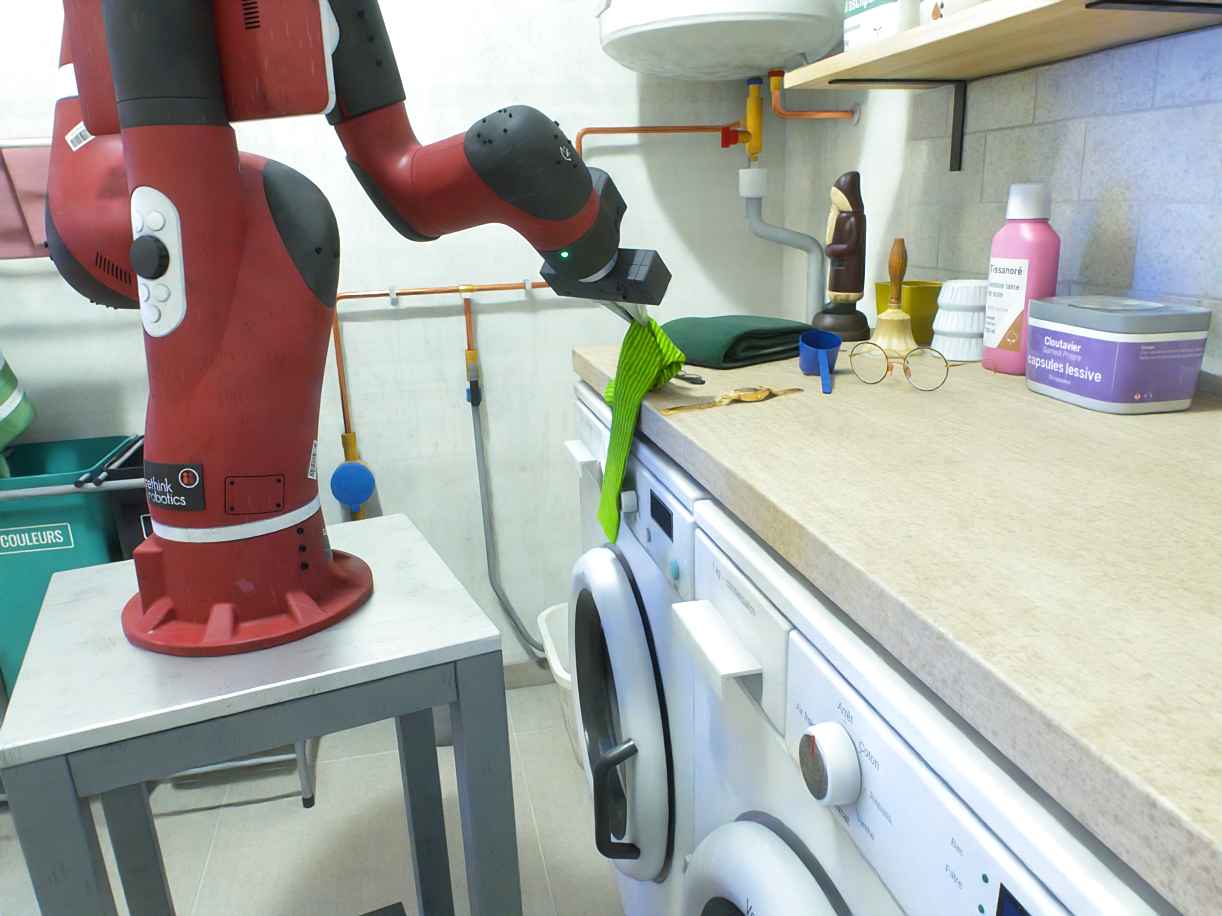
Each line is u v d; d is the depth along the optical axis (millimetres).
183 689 630
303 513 731
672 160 1875
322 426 1870
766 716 690
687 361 1208
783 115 1580
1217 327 913
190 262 648
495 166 770
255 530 698
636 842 1048
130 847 913
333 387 1853
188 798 1761
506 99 1770
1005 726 402
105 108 703
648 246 1916
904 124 1464
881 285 1322
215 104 644
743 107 1877
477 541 2019
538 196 790
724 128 1665
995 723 409
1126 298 958
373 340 1844
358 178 833
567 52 1770
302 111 640
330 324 732
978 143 1266
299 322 694
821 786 531
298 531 724
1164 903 332
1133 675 398
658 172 1876
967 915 424
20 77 1575
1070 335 899
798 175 1872
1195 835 301
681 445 865
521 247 1858
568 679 1682
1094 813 349
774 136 1909
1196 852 301
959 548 550
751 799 735
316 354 713
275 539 709
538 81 1773
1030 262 1024
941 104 1342
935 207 1385
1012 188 1036
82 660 677
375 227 1783
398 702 681
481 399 1890
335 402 1863
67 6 690
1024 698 387
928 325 1297
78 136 770
